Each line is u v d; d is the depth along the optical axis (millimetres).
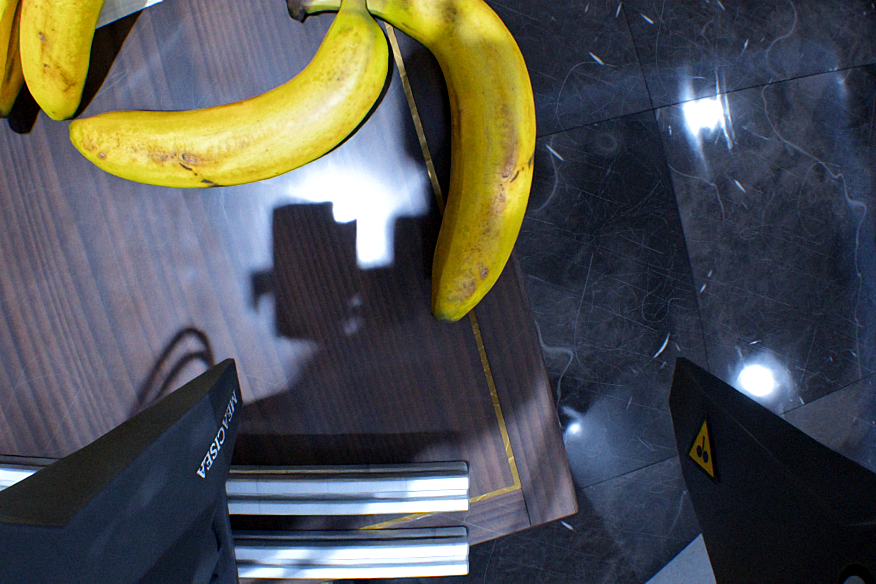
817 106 1078
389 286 338
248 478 332
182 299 333
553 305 1115
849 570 66
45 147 315
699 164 1086
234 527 356
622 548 1204
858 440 1201
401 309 340
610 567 1210
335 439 350
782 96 1072
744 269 1123
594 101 1060
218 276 332
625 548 1205
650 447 1170
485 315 342
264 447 349
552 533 1189
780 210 1108
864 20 1051
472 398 350
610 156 1077
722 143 1082
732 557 96
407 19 290
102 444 93
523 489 360
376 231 333
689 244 1109
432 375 346
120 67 311
